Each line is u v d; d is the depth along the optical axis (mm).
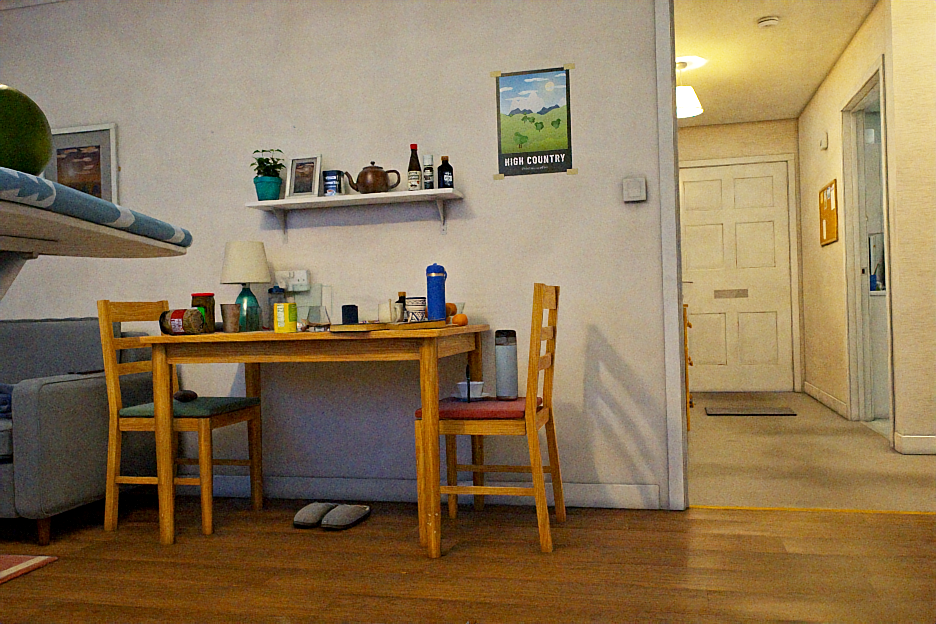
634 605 2150
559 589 2290
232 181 3598
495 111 3304
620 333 3191
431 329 2606
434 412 2611
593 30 3205
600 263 3207
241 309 3322
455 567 2516
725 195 7236
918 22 4093
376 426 3444
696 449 4440
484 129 3316
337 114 3473
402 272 3409
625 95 3177
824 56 5321
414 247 3395
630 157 3175
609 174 3195
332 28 3475
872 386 5286
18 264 731
